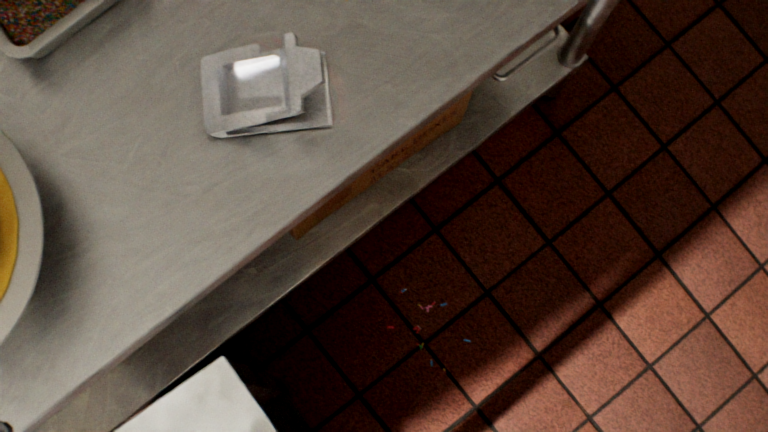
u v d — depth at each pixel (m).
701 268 2.015
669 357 1.983
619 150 2.051
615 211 2.030
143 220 1.092
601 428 1.959
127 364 1.717
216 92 1.081
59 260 1.083
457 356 1.973
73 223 1.090
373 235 2.009
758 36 2.104
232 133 1.099
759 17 2.112
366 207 1.773
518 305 1.993
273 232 1.094
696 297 2.005
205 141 1.109
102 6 1.110
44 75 1.117
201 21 1.132
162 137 1.108
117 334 1.071
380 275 1.999
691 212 2.034
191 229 1.092
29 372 1.061
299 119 1.116
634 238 2.022
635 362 1.980
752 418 1.966
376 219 1.770
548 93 2.004
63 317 1.072
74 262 1.083
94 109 1.112
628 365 1.979
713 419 1.964
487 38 1.137
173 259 1.086
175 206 1.096
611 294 2.004
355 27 1.135
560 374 1.972
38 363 1.063
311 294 1.986
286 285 1.747
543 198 2.030
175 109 1.114
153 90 1.117
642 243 2.021
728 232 2.029
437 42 1.135
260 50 1.128
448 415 1.954
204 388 1.085
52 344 1.067
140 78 1.119
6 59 1.119
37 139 1.105
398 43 1.133
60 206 1.093
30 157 1.101
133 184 1.099
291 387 1.955
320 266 1.755
